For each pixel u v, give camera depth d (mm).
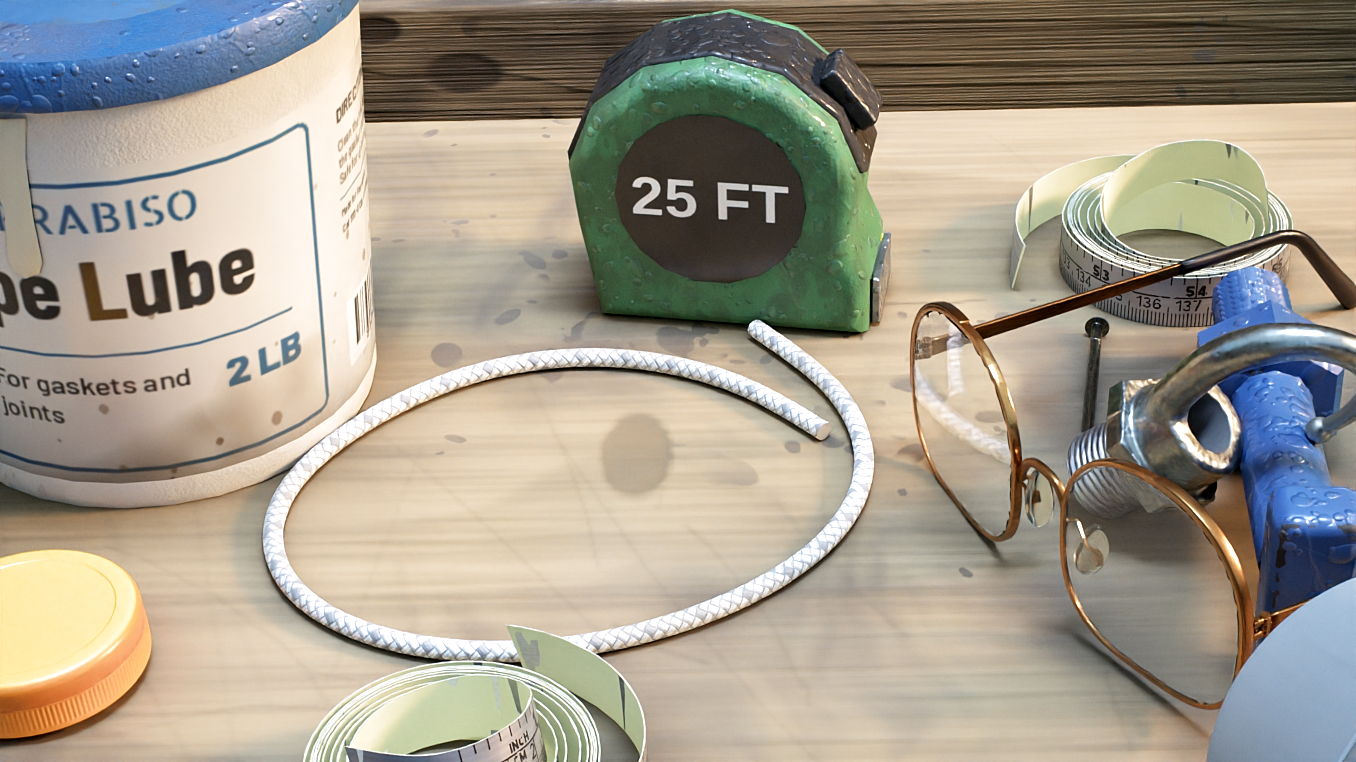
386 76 852
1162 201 705
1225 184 701
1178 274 642
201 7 570
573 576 593
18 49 556
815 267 660
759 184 649
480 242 715
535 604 585
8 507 621
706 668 565
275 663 571
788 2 836
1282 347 552
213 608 587
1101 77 850
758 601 583
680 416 644
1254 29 840
